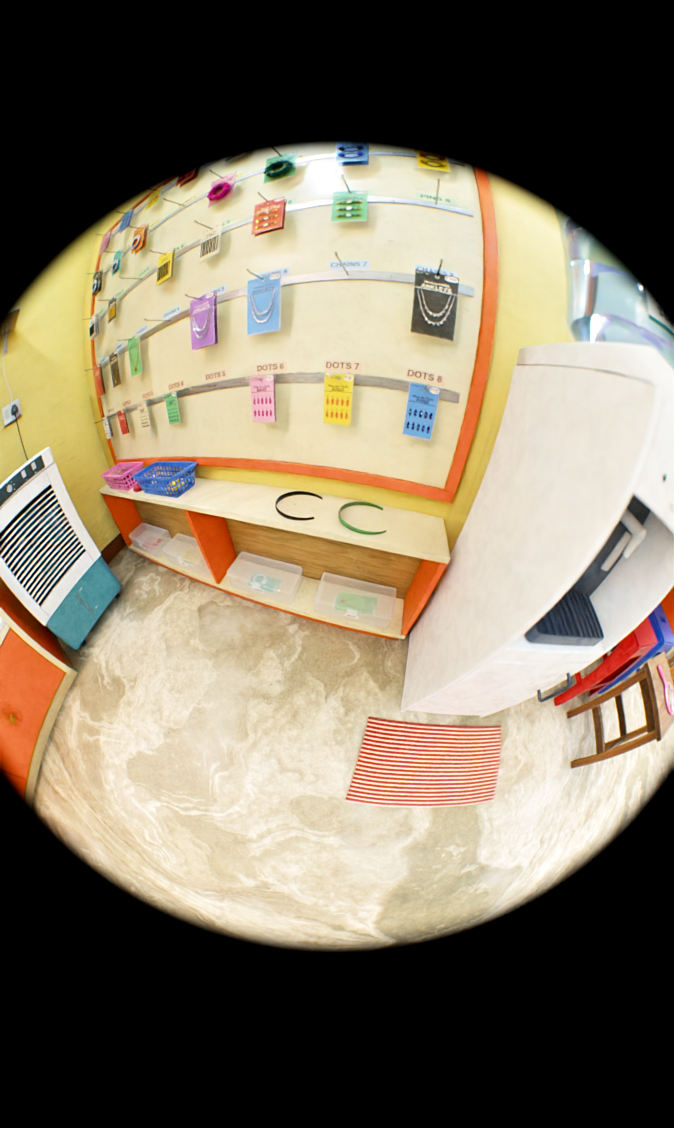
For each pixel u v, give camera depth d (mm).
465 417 392
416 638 691
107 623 690
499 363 301
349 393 413
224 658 701
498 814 251
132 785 252
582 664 233
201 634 757
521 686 322
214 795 340
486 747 459
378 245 178
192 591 900
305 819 329
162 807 240
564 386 137
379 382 404
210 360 425
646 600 124
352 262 221
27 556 304
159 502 620
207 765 412
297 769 454
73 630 491
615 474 89
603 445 99
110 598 714
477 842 187
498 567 306
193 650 703
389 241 165
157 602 830
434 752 481
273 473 644
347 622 766
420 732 537
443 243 135
